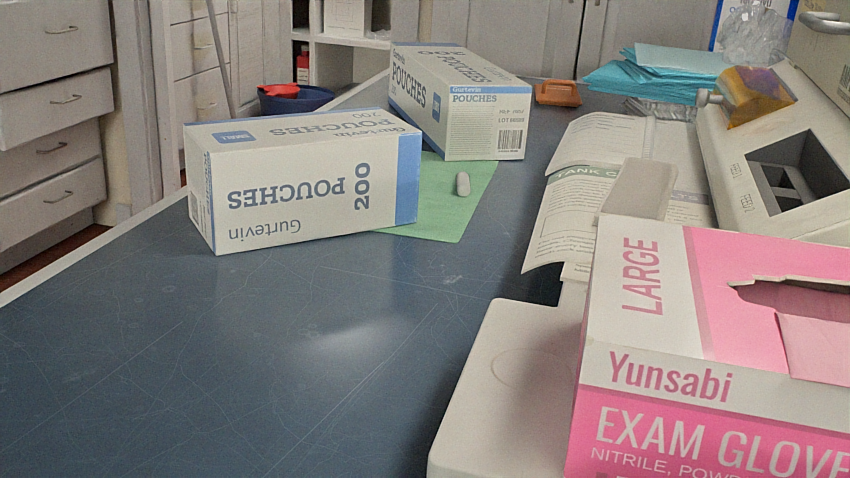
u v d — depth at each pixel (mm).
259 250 550
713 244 345
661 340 264
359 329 457
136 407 376
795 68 673
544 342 375
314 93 3660
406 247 570
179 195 638
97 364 408
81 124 2424
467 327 467
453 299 499
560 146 721
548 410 324
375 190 579
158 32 2421
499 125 761
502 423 314
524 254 571
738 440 262
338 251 556
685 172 641
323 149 544
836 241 382
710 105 702
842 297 342
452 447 298
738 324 278
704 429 263
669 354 256
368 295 497
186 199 631
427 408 390
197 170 544
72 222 2588
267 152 524
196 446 353
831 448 254
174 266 518
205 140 529
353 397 394
